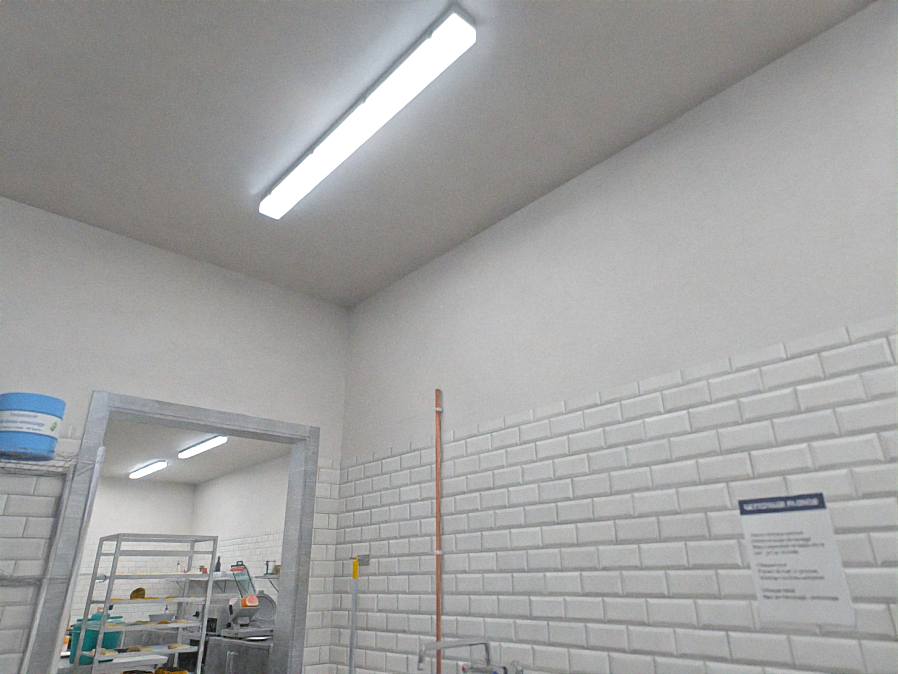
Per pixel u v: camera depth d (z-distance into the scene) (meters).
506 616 2.117
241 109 2.030
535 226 2.498
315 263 3.015
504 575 2.168
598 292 2.164
